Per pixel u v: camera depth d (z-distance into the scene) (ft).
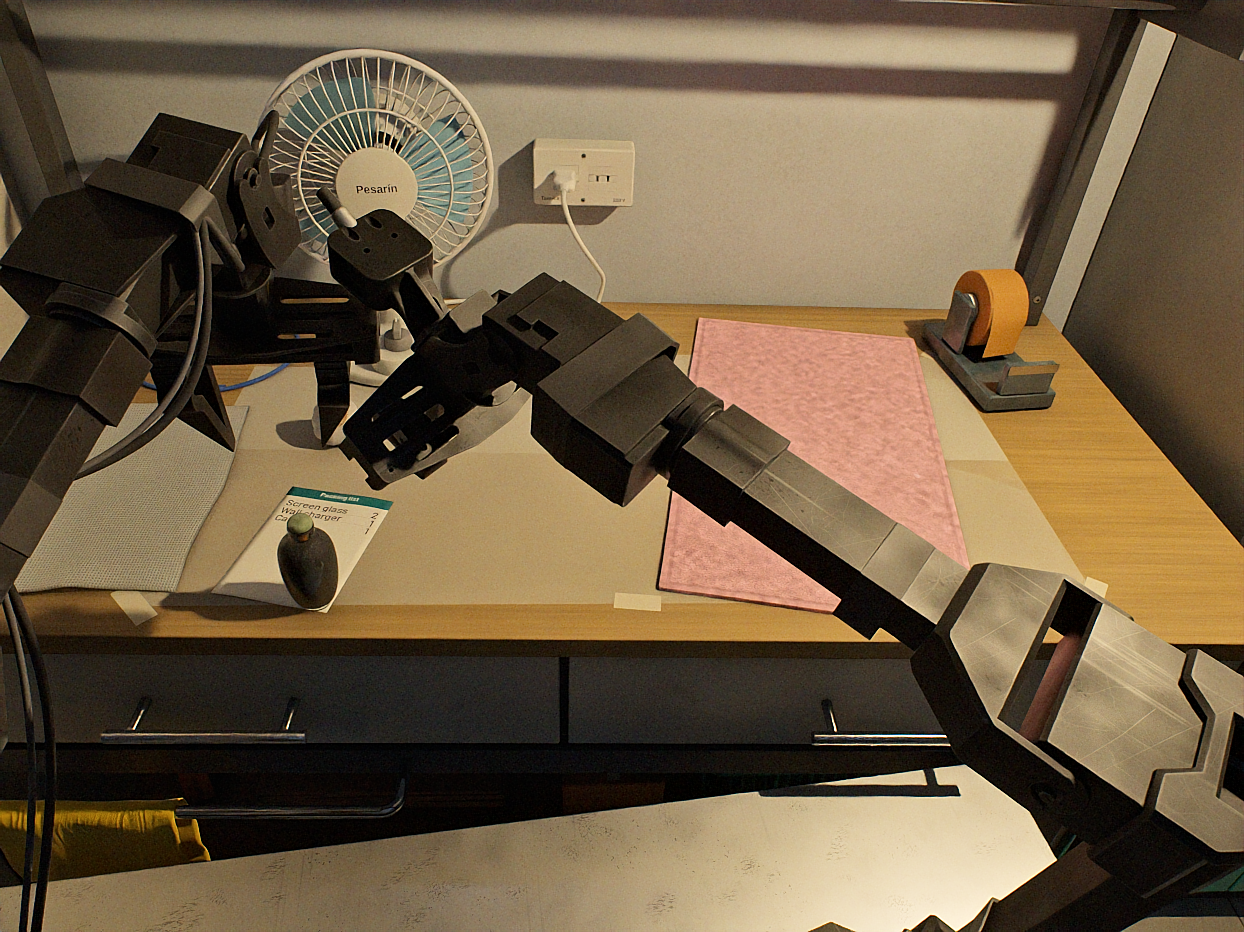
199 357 1.394
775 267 3.896
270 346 1.670
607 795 4.019
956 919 2.367
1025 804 1.102
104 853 2.712
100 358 1.228
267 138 1.607
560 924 2.318
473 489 2.882
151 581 2.485
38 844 2.627
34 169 3.560
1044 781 1.066
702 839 2.520
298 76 2.784
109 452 1.346
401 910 2.332
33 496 1.169
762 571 2.610
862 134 3.552
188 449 2.981
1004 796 2.664
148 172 1.336
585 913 2.343
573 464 1.360
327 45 3.306
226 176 1.394
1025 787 1.089
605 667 2.511
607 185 3.535
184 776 4.017
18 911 2.294
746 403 3.319
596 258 3.850
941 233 3.817
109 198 1.328
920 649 1.195
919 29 3.321
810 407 3.313
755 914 2.358
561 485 2.915
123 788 4.514
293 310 1.735
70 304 1.236
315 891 2.363
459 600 2.492
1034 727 1.129
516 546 2.676
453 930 2.296
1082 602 1.280
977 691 1.101
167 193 1.311
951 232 3.815
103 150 3.521
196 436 3.027
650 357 1.350
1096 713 1.108
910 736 2.525
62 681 2.493
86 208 1.318
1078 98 3.487
